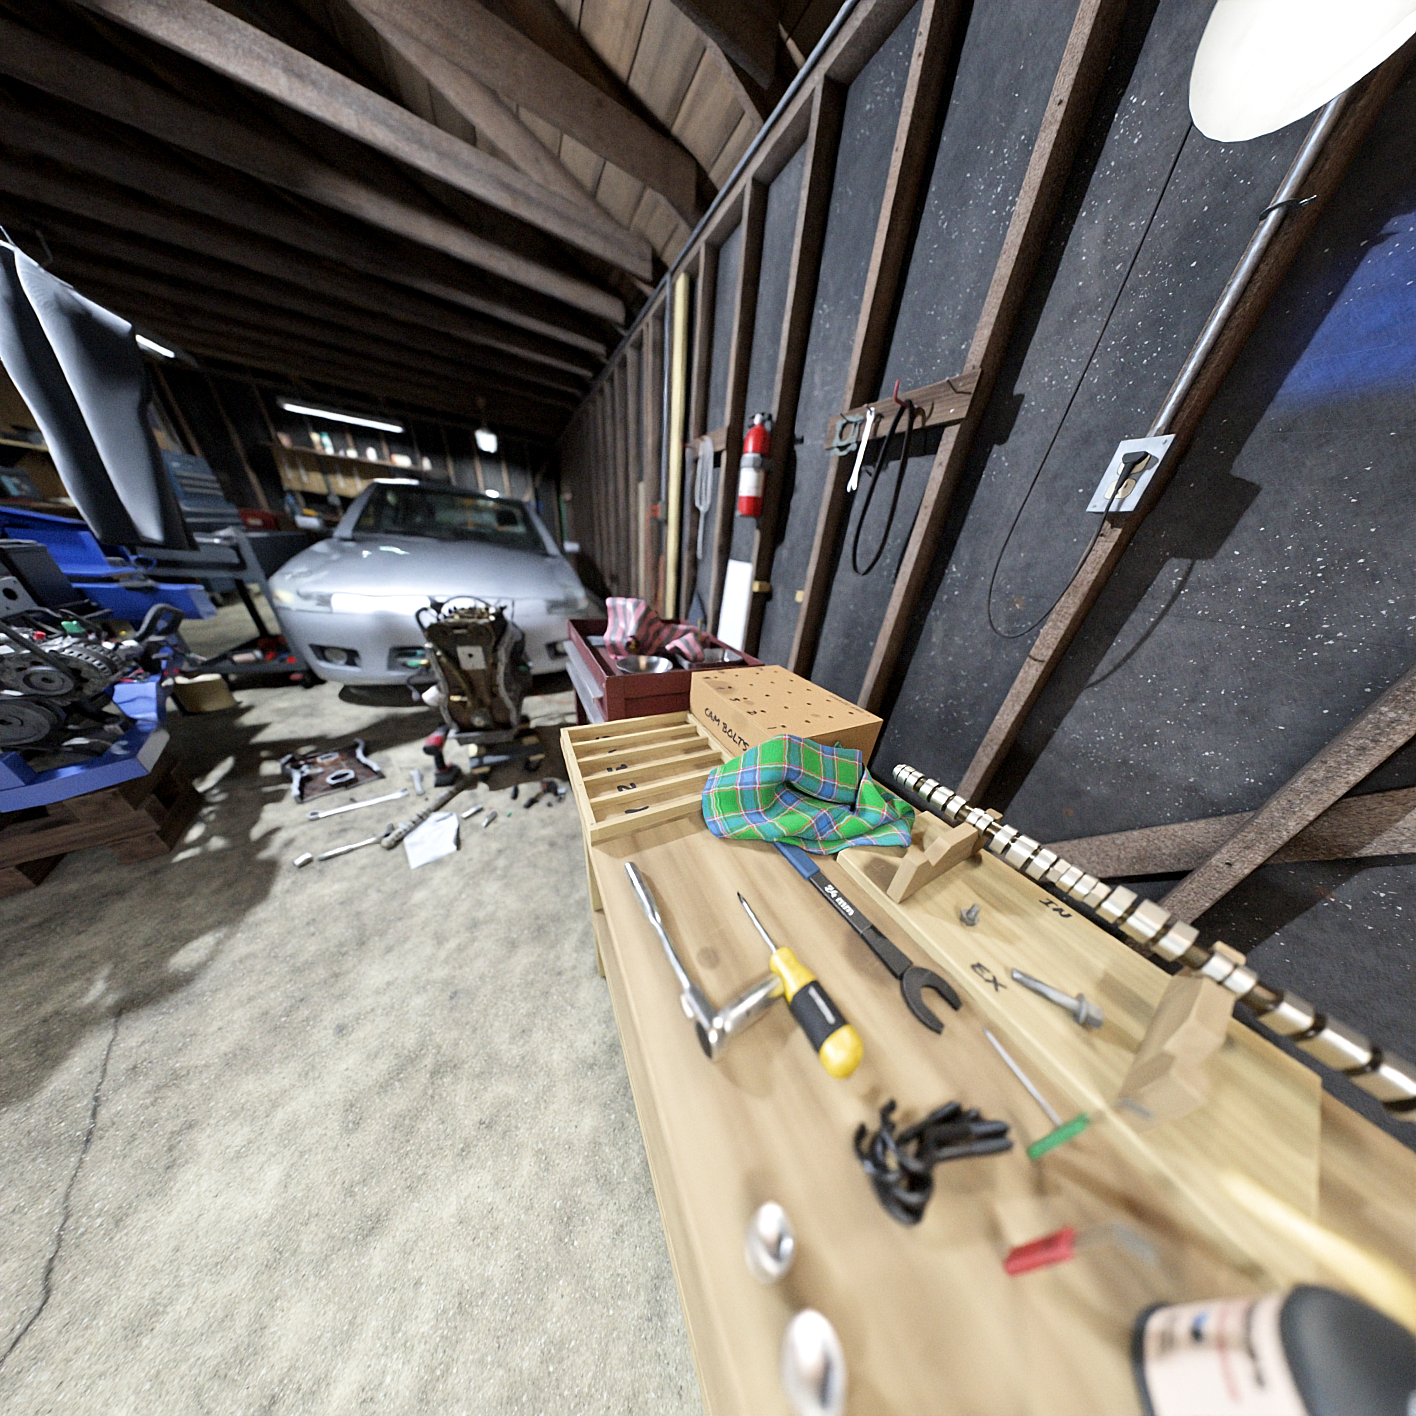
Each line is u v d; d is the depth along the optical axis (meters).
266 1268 0.550
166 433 4.406
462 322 2.891
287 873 1.133
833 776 0.504
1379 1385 0.124
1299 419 0.543
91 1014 0.789
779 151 1.249
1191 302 0.610
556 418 5.201
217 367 4.420
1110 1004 0.309
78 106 2.697
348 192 1.787
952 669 1.037
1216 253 0.583
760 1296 0.180
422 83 1.677
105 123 2.765
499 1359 0.508
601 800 0.468
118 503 1.139
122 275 2.723
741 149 1.432
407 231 1.918
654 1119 0.536
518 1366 0.505
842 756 0.524
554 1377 0.501
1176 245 0.614
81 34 2.128
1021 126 0.759
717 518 1.892
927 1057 0.276
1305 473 0.545
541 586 2.387
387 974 0.915
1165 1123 0.242
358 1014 0.837
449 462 5.728
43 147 1.675
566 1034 0.843
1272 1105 0.257
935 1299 0.184
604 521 4.105
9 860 0.974
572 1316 0.541
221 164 2.764
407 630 1.930
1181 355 0.626
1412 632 0.496
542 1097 0.746
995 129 0.794
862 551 1.246
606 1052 0.821
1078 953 0.349
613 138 1.387
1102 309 0.696
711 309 1.775
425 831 1.332
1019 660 0.894
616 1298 0.558
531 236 2.193
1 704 0.795
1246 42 0.430
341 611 1.816
